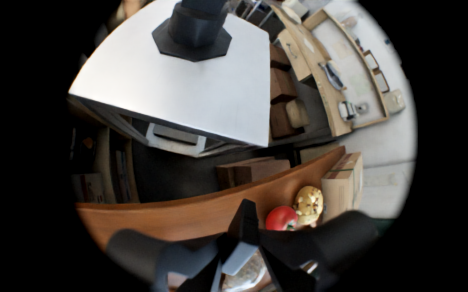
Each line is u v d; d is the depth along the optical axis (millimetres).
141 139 599
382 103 456
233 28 306
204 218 145
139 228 99
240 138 238
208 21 166
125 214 95
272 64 1082
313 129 1202
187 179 977
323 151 733
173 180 920
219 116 227
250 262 124
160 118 178
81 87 95
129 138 698
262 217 184
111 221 80
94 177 277
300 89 1286
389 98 388
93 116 265
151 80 177
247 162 980
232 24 310
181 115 195
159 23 194
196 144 861
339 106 604
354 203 237
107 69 130
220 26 198
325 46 865
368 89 607
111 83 136
